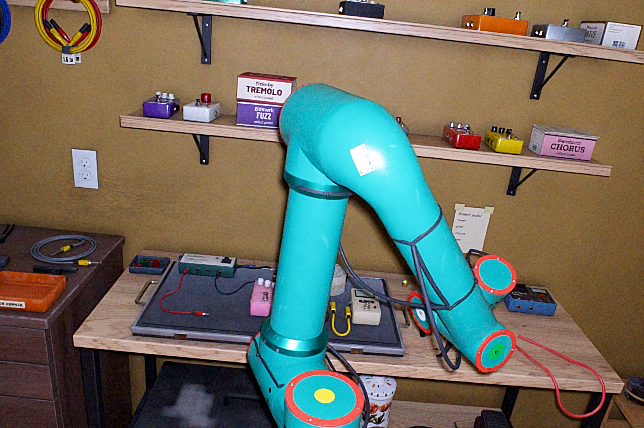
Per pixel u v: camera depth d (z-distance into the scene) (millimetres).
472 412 1693
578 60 1324
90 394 1181
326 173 641
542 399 1743
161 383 1525
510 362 1179
